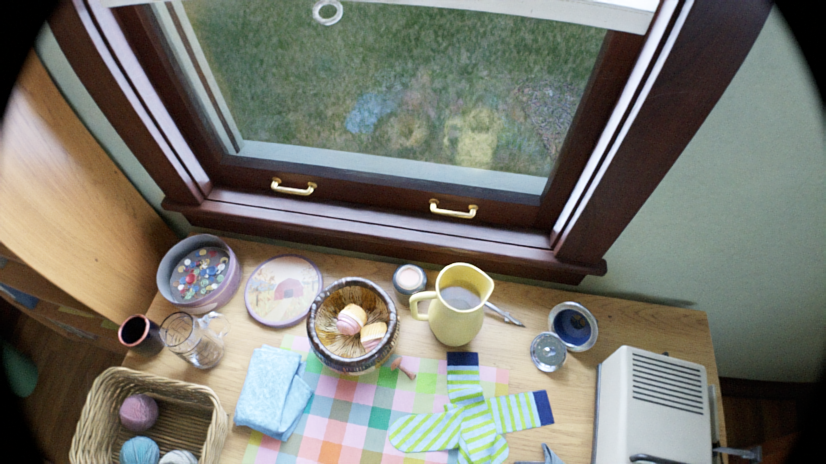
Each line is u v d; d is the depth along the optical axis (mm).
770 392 1365
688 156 548
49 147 627
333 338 837
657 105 468
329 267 949
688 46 395
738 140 502
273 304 877
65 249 700
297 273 921
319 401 777
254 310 869
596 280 899
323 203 894
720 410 750
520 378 802
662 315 875
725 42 377
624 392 646
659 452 581
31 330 1600
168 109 724
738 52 382
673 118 478
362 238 856
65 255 701
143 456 649
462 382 796
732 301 867
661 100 461
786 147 486
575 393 783
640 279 861
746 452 628
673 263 784
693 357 817
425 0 446
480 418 755
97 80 594
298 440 735
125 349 1489
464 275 747
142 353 782
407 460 718
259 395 752
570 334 843
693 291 862
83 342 1583
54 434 1348
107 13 530
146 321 775
